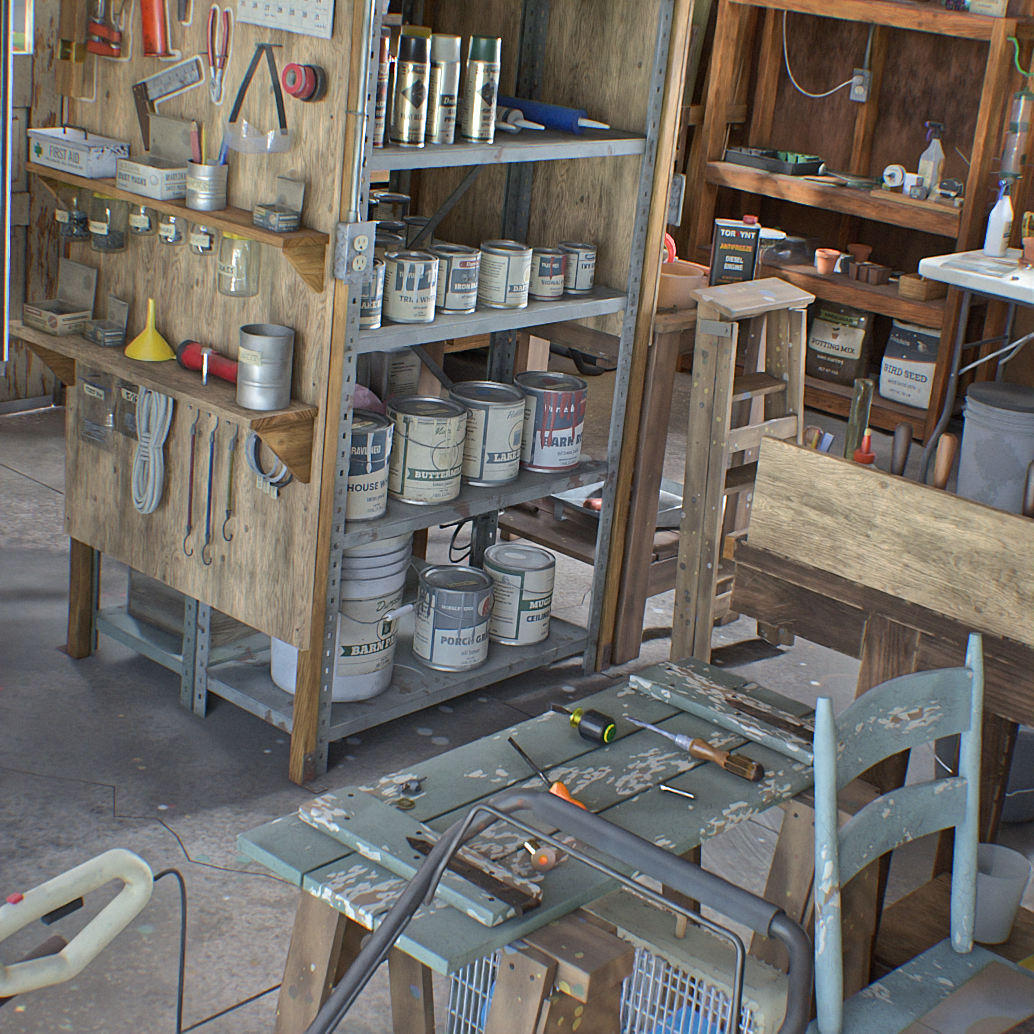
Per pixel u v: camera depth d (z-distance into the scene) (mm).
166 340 3879
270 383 3533
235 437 3750
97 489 4127
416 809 2379
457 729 4187
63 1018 3037
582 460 4406
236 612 3875
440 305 3909
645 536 4546
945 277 5998
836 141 7388
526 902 2147
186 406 3871
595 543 4718
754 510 2906
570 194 4420
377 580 3943
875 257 7359
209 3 3617
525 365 5218
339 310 3571
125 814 3680
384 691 4097
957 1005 2506
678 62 4133
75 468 4169
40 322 3923
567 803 1842
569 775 2512
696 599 4518
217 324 3762
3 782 3752
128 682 4246
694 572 4511
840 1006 2407
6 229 3331
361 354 4650
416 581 4733
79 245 4022
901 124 7188
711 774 2558
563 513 4912
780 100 7526
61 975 2118
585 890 2233
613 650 4608
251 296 3679
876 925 2942
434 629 4212
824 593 2845
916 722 2517
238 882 3484
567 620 4858
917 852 3859
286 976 2358
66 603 4635
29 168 3899
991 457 6022
